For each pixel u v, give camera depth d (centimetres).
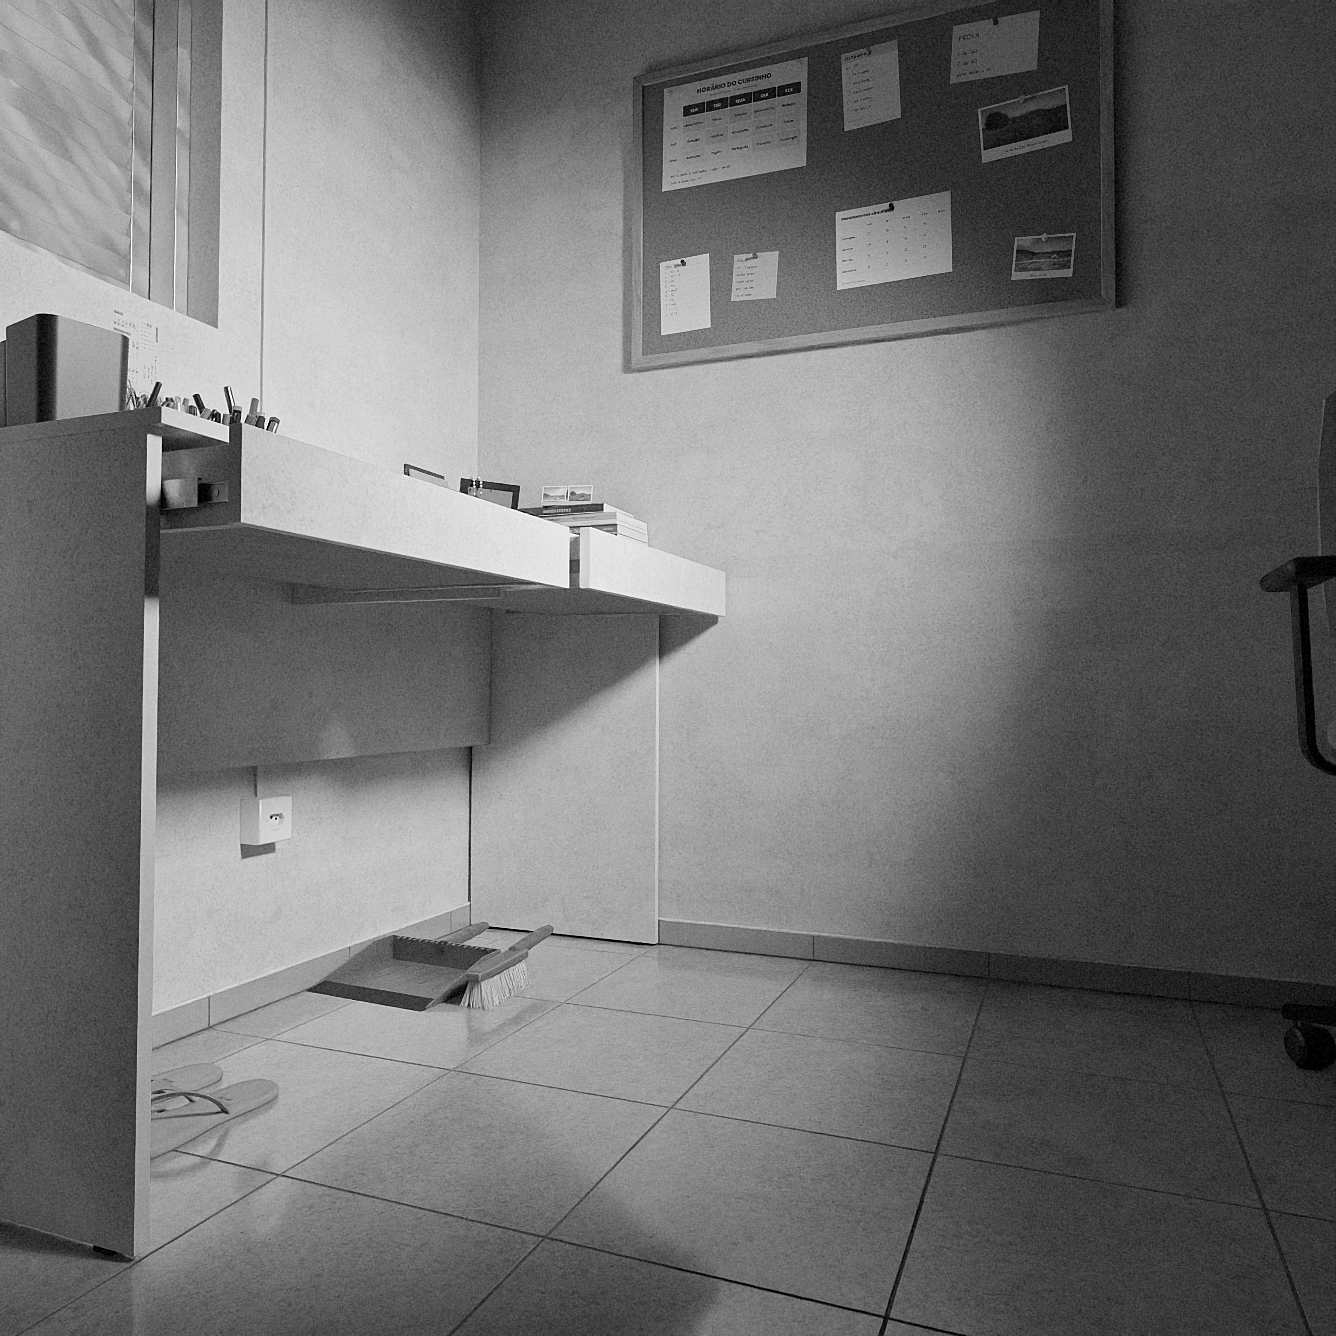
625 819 202.2
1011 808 177.5
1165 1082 131.2
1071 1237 94.0
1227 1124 118.6
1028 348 178.3
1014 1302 84.0
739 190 197.9
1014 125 178.8
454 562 116.4
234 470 87.1
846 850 188.2
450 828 210.3
